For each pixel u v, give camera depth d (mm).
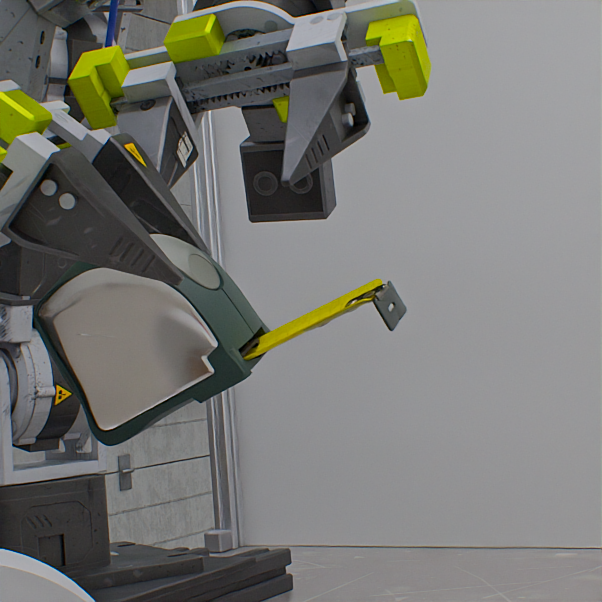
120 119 603
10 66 490
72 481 832
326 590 951
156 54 626
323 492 1171
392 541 1136
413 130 1126
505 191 1084
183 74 631
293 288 1186
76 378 509
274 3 608
